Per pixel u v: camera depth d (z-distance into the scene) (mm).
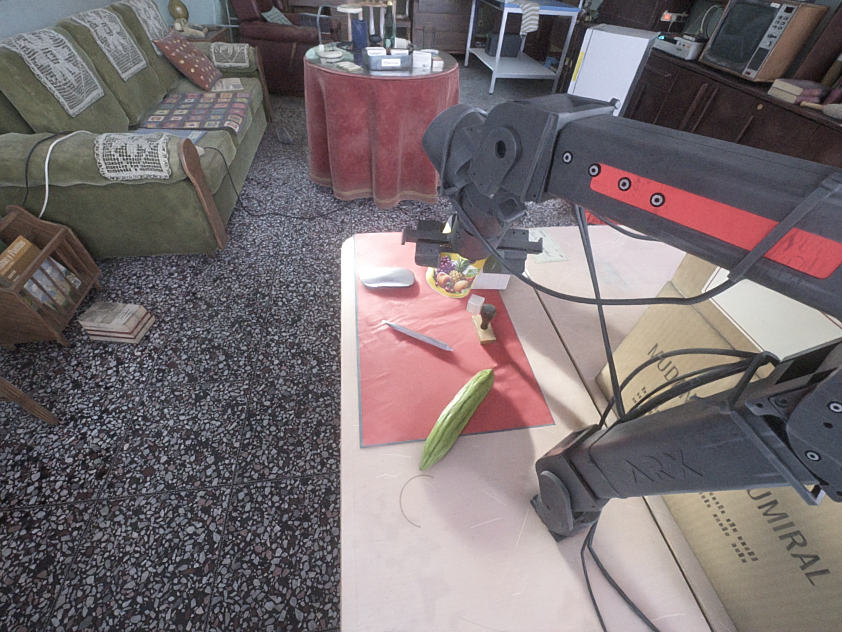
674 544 433
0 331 1321
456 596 388
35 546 993
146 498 1097
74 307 1496
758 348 334
